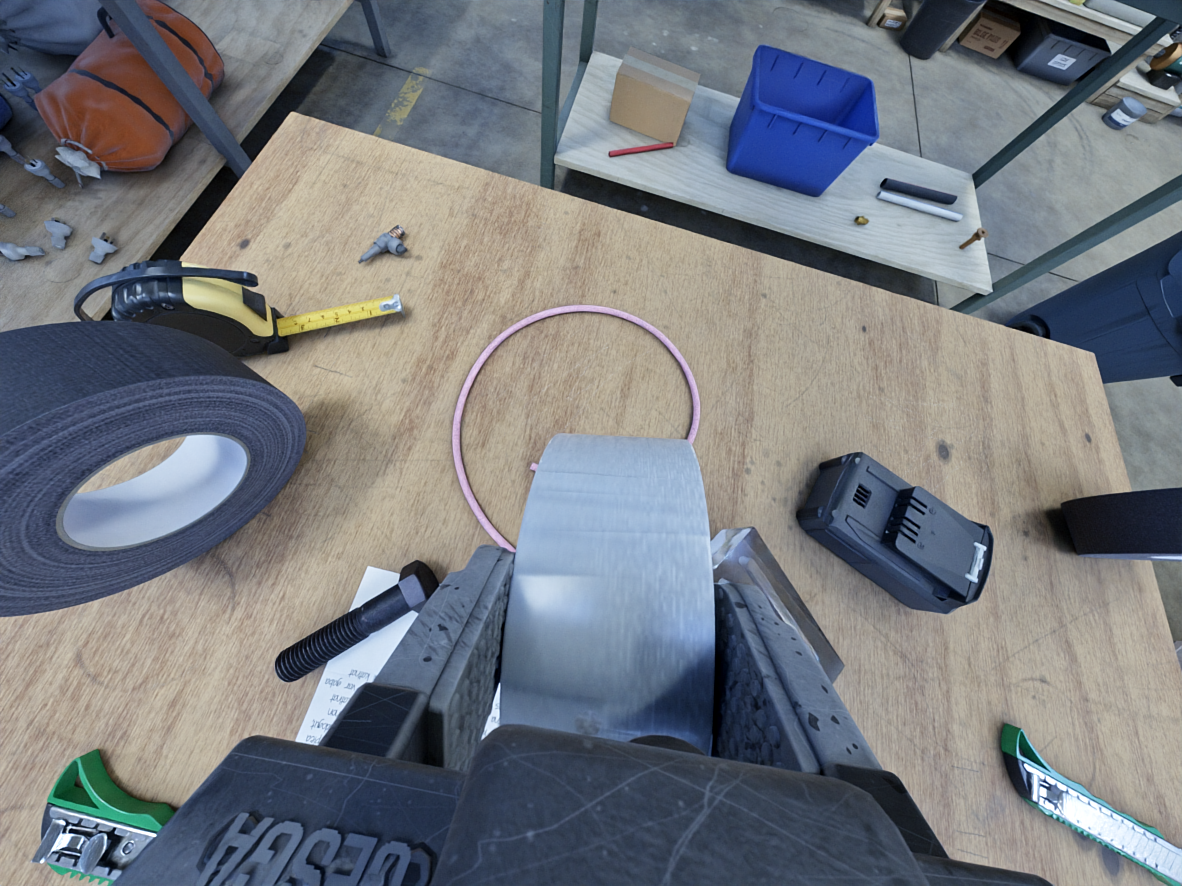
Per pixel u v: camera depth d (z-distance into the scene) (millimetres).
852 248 1275
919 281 1560
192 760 205
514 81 1585
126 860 185
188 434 174
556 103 1064
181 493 211
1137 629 311
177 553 209
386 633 235
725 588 91
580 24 1771
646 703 82
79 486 148
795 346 352
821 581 286
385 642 234
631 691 83
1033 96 2170
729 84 1792
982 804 254
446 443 278
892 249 1301
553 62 974
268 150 336
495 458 280
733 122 1331
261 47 1175
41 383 131
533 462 283
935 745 261
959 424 351
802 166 1232
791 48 1965
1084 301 1275
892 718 263
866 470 282
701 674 81
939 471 332
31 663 208
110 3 746
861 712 261
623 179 1228
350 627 216
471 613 73
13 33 965
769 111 1095
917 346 374
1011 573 311
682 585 87
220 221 307
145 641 218
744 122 1180
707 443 308
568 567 91
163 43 829
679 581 87
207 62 1029
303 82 1418
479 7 1704
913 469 329
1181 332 1116
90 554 168
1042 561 318
